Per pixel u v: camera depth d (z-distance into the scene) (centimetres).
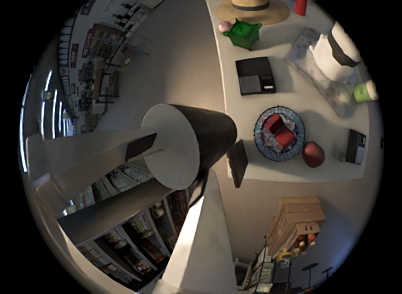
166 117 7.4
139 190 109.3
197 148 6.5
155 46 143.3
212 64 102.4
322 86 15.2
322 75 13.8
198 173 7.2
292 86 22.4
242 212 115.5
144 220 83.3
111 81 234.0
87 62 244.2
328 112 16.7
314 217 42.9
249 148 33.8
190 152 6.9
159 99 154.0
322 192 59.9
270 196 95.4
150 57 153.9
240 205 115.7
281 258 46.3
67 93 345.3
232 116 34.9
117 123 274.2
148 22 147.4
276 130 26.3
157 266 81.9
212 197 5.7
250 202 108.5
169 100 143.5
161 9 117.4
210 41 95.2
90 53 188.5
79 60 186.0
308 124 22.0
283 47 19.2
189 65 117.1
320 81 15.1
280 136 24.7
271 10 12.3
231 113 34.8
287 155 25.7
